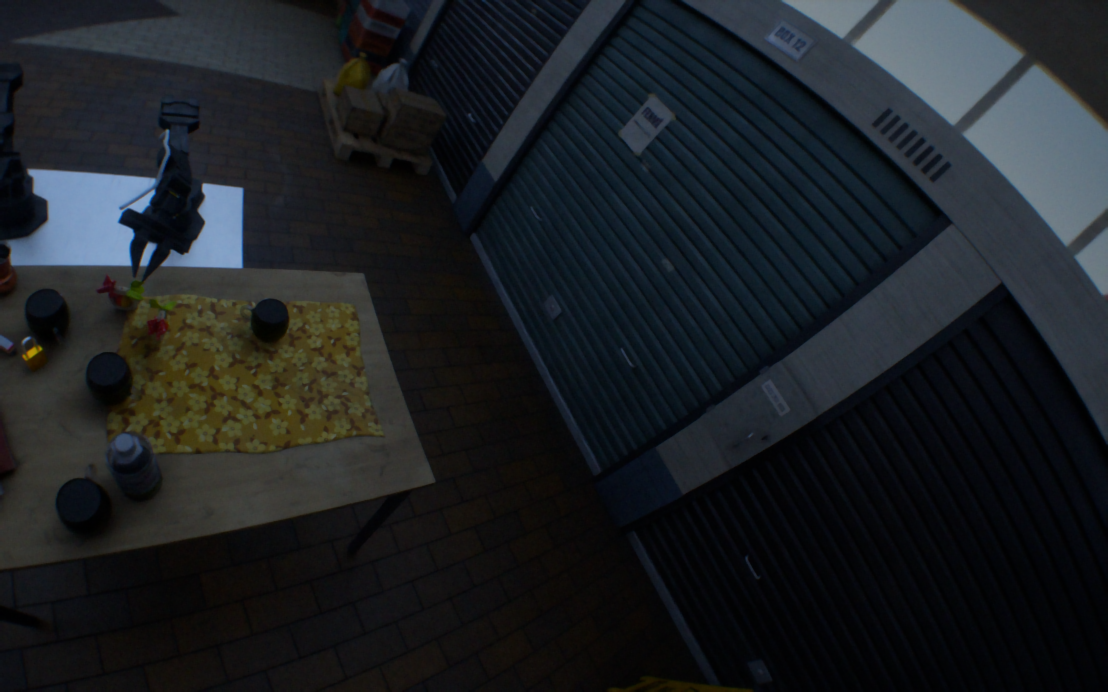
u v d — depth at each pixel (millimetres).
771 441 1616
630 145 2177
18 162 497
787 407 1567
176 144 680
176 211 658
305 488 785
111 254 834
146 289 767
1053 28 3933
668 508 2082
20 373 488
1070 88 4011
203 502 636
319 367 972
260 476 738
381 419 999
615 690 1589
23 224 663
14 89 544
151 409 655
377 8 3469
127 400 628
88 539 460
